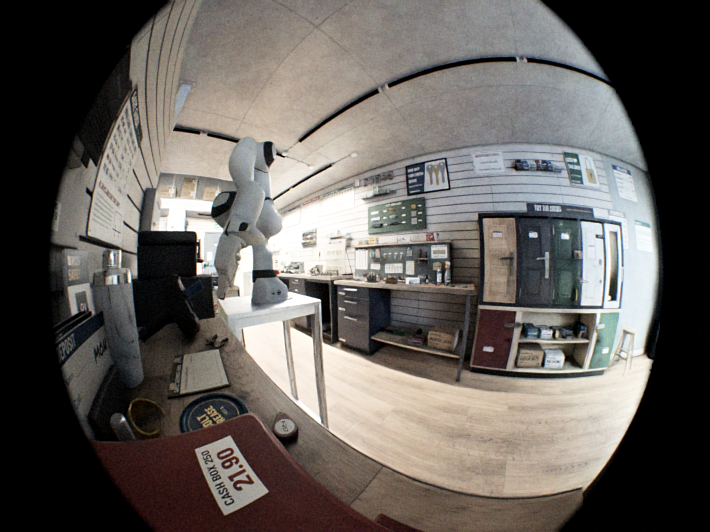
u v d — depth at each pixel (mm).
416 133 1658
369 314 2094
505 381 1199
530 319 1331
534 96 534
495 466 467
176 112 531
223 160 1807
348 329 2291
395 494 83
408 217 2286
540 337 1078
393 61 786
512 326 1235
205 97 741
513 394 986
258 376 252
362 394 1424
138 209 381
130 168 204
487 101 901
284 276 3225
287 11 318
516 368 1196
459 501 59
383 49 687
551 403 634
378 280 2253
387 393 1421
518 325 1197
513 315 1238
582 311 686
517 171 1327
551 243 952
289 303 777
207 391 177
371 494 86
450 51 571
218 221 415
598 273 540
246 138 521
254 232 382
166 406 108
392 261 2281
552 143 880
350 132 1723
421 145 1875
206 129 1127
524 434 558
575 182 776
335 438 152
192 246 480
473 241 1789
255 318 615
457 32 392
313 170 2595
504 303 1302
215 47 352
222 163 1868
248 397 196
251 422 73
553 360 921
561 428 363
